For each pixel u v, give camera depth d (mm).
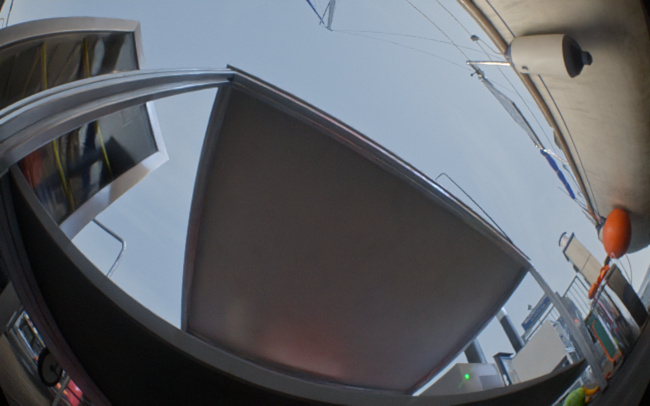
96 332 96
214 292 946
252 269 889
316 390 107
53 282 83
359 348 1097
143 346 90
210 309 993
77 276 74
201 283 928
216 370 91
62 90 107
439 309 1006
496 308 1016
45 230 64
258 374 100
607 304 367
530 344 2289
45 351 381
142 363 100
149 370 103
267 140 704
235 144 706
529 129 1173
